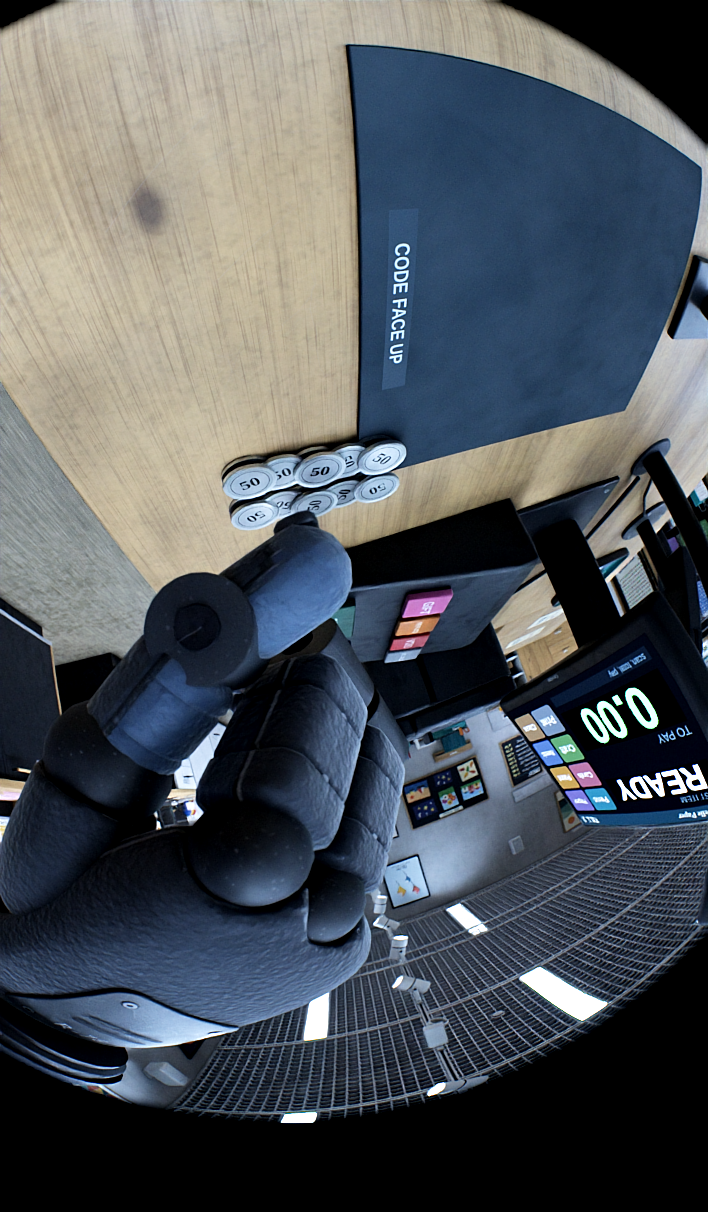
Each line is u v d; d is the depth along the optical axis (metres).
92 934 0.052
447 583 0.373
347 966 0.063
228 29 0.072
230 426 0.237
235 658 0.073
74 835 0.063
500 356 0.232
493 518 0.381
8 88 0.066
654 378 0.284
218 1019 0.054
